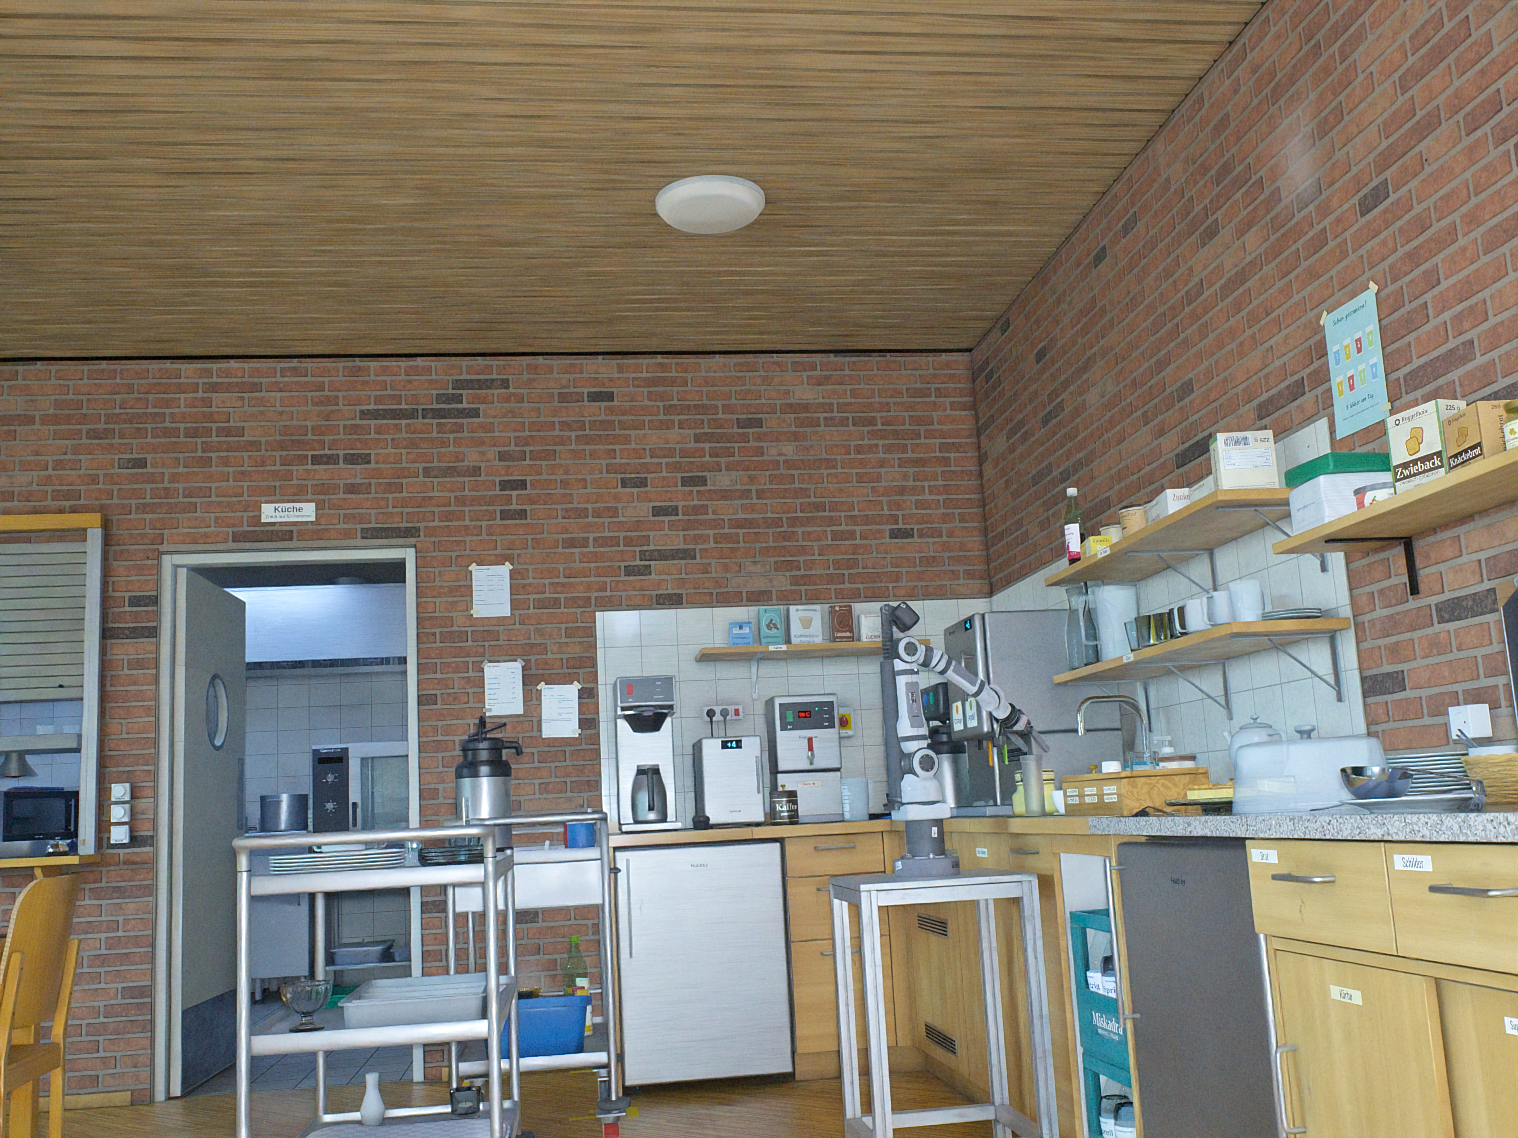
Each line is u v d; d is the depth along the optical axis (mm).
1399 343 2978
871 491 5912
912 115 3959
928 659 3674
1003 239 4873
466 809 3009
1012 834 3743
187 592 5545
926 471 5956
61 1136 3535
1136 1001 2839
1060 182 4444
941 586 5878
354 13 3314
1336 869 2043
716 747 5138
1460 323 2766
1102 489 4641
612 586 5693
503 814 3938
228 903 5939
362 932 8885
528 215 4471
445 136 3930
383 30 3392
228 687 6070
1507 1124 1754
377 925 8904
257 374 5649
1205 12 3511
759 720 5673
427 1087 5168
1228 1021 2438
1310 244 3311
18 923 3249
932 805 3564
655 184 4302
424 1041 2672
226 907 5907
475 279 4969
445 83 3651
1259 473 3343
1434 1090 1861
